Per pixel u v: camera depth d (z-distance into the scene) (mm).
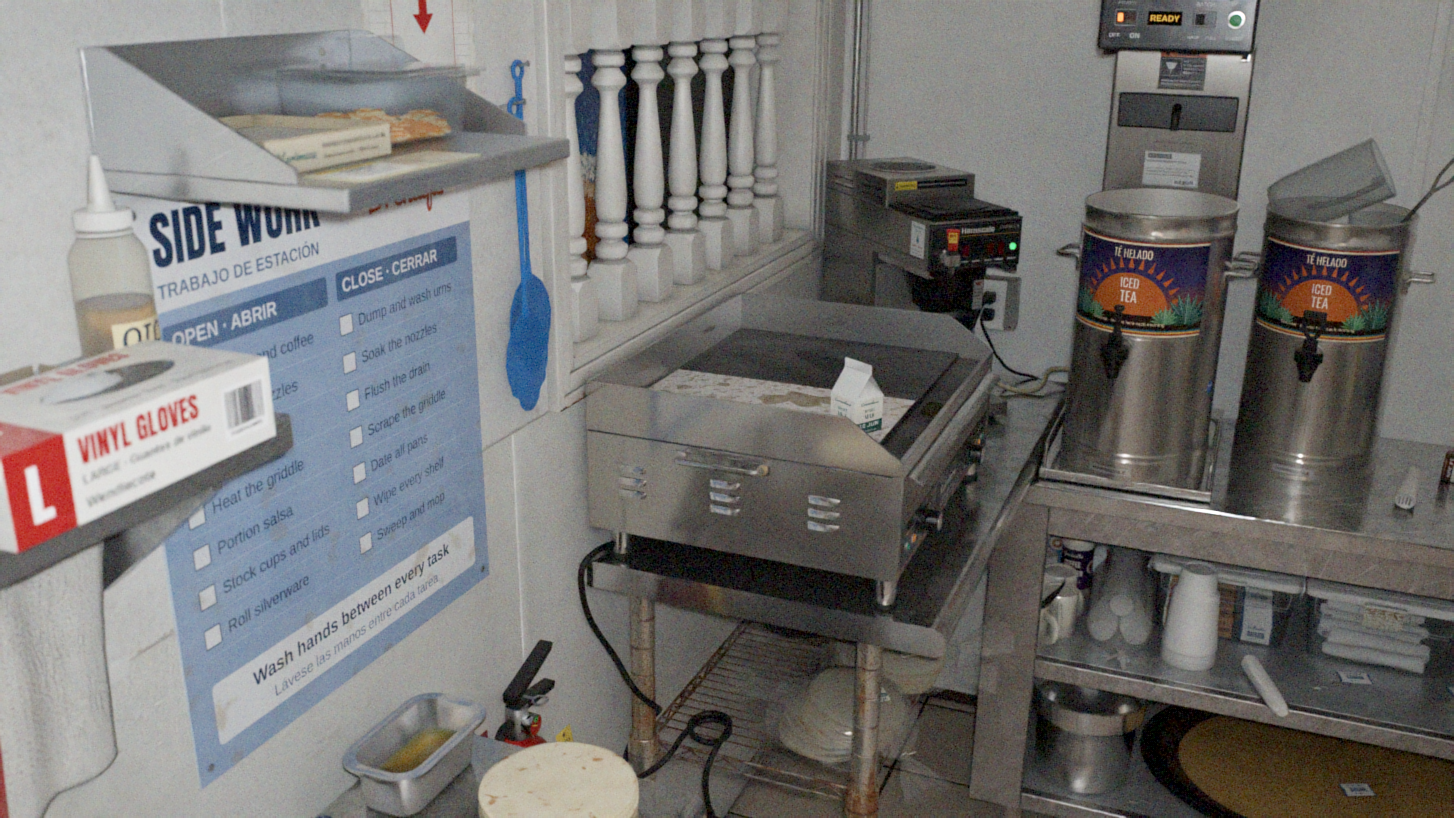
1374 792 2577
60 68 1034
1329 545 2251
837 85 2897
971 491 2282
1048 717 2621
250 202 1021
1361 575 2252
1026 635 2536
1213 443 2449
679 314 2222
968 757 3067
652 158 2145
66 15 1032
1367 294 2334
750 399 2046
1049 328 2920
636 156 2153
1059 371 2940
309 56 1295
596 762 1441
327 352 1387
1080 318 2404
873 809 2007
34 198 1028
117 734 1182
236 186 1022
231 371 954
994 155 2853
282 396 1329
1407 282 2380
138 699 1201
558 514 1932
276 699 1383
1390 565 2227
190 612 1247
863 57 2902
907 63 2868
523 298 1708
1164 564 2598
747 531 1880
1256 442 2512
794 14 2712
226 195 1029
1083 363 2404
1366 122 2544
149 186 1058
